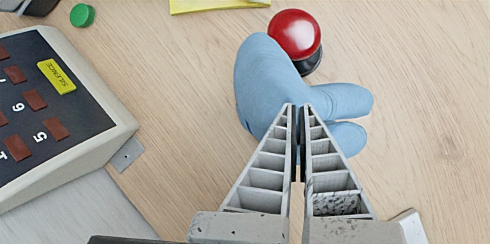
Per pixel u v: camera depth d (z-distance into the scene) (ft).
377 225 0.195
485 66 0.472
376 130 0.763
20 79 0.762
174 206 1.154
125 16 0.861
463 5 0.398
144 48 0.901
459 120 0.618
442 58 0.555
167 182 1.117
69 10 0.904
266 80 0.433
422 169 0.748
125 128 0.959
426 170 0.743
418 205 0.802
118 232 1.117
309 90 0.394
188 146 1.021
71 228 0.953
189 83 0.913
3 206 0.693
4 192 0.665
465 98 0.573
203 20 0.794
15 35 0.796
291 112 0.362
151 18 0.840
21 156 0.708
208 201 1.092
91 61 0.985
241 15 0.748
